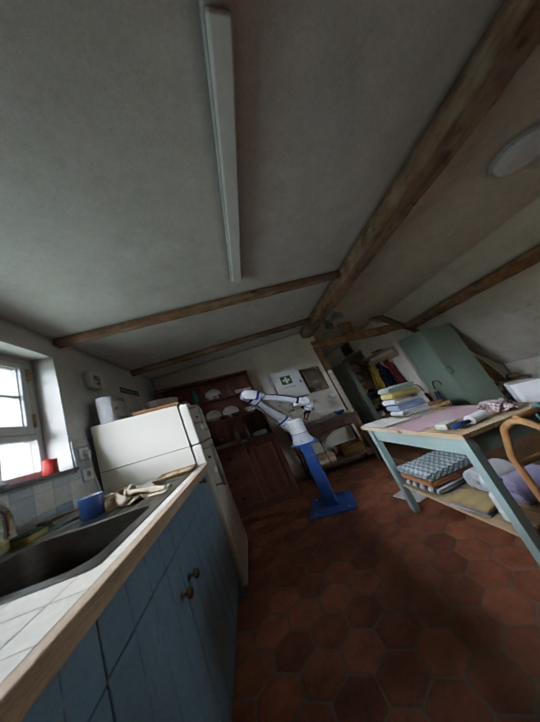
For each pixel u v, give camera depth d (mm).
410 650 829
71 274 1126
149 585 581
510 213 2055
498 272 2577
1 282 1029
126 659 440
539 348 3498
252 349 3501
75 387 1568
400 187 1324
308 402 2409
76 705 335
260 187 1071
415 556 1241
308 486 2691
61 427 1340
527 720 605
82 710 339
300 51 698
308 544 1607
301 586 1257
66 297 1248
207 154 862
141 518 709
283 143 927
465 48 855
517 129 1259
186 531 910
